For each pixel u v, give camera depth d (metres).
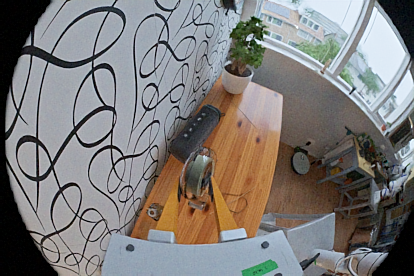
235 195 0.456
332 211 1.204
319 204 1.278
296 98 1.083
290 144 1.677
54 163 0.083
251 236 0.377
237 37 0.477
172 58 0.313
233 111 0.654
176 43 0.292
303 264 0.052
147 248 0.057
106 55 0.131
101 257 0.166
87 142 0.155
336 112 0.935
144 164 0.389
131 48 0.173
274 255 0.057
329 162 1.328
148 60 0.234
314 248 0.348
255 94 0.740
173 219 0.100
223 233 0.089
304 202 1.302
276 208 1.267
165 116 0.422
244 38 0.471
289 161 1.585
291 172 1.507
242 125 0.617
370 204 0.566
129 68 0.195
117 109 0.210
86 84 0.120
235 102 0.687
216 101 0.676
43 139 0.060
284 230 0.441
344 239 0.883
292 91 1.046
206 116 0.494
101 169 0.203
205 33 0.407
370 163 0.774
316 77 0.810
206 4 0.292
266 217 1.088
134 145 0.308
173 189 0.139
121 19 0.113
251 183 0.484
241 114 0.650
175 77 0.377
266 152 0.558
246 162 0.527
